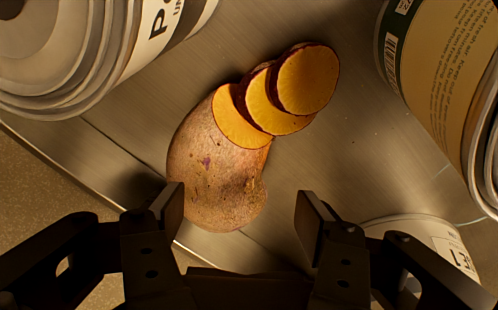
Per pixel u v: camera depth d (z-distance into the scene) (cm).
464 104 7.4
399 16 12.5
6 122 18.9
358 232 8.7
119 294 20.4
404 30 11.9
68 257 7.9
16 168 19.8
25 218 18.4
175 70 20.1
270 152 23.5
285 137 22.3
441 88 8.8
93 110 23.8
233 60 18.9
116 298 20.1
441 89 8.8
